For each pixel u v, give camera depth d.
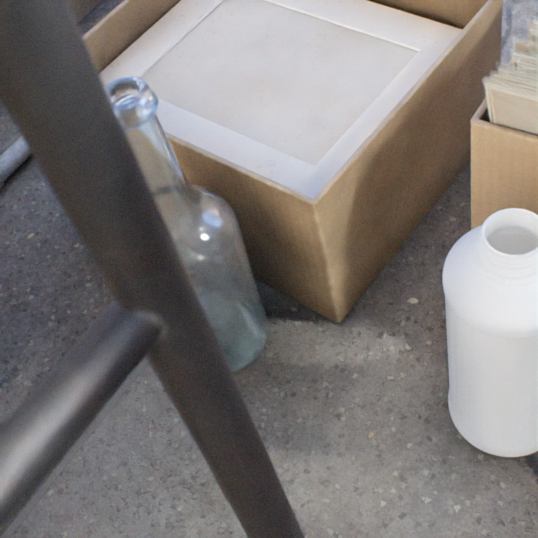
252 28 0.880
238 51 0.862
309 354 0.780
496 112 0.621
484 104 0.645
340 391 0.752
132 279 0.224
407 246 0.833
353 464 0.710
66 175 0.196
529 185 0.652
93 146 0.192
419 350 0.763
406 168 0.773
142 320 0.234
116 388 0.233
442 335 0.768
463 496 0.679
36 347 0.840
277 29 0.872
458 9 0.825
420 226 0.844
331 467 0.712
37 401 0.222
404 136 0.744
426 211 0.846
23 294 0.883
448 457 0.700
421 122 0.759
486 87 0.606
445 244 0.826
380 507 0.685
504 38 0.982
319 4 0.879
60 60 0.176
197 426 0.280
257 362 0.785
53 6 0.171
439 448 0.706
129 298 0.230
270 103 0.808
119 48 0.891
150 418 0.770
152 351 0.250
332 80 0.812
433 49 0.809
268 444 0.735
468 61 0.784
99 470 0.749
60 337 0.842
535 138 0.616
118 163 0.199
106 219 0.207
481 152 0.655
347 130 0.767
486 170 0.666
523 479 0.679
